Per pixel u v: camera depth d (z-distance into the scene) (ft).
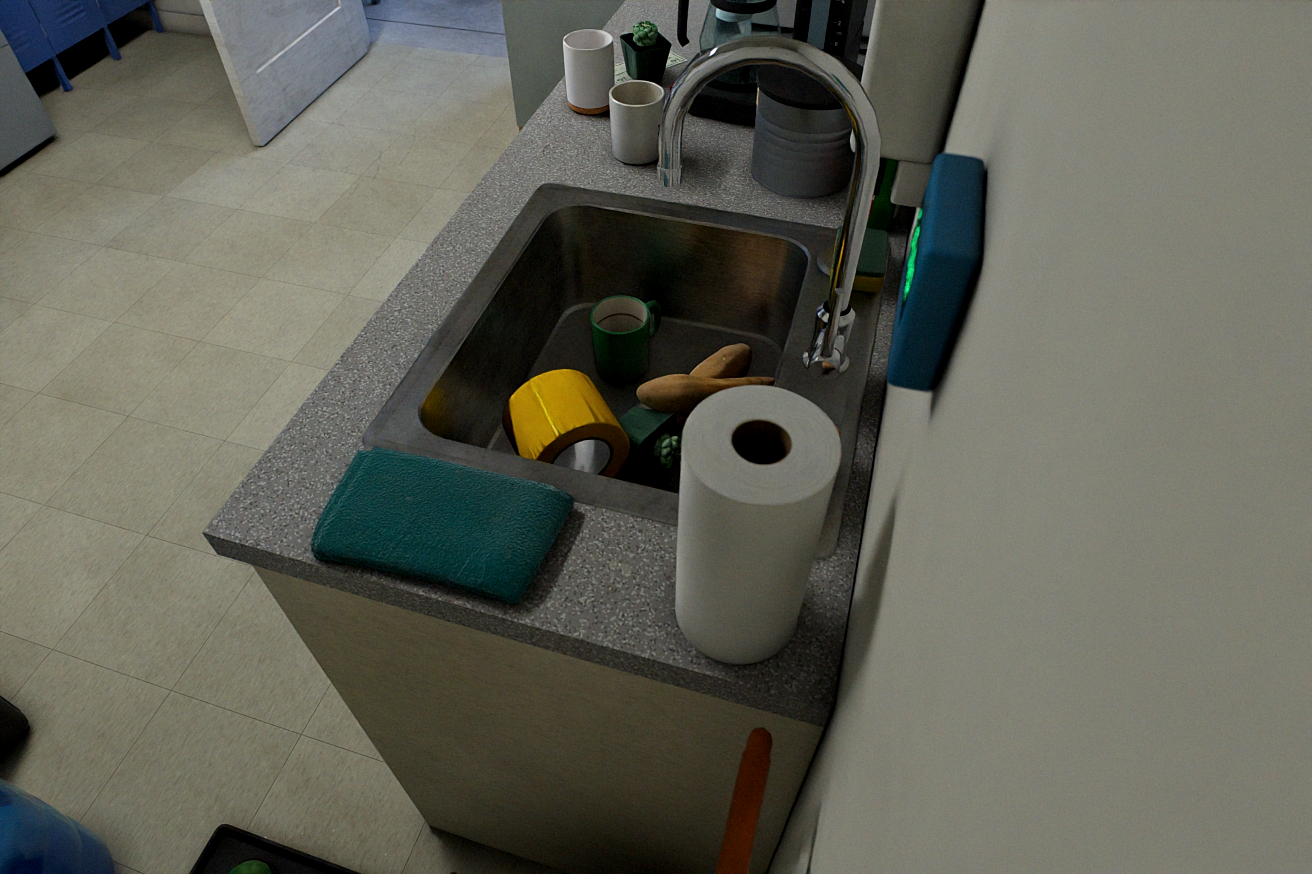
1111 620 0.532
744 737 2.557
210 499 6.480
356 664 3.132
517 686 2.804
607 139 4.261
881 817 1.189
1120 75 0.790
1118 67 0.803
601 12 8.483
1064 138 0.977
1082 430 0.678
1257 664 0.360
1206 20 0.590
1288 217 0.417
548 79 9.213
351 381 3.099
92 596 5.903
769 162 3.847
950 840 0.795
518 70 9.239
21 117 9.717
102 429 6.984
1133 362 0.595
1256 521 0.387
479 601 2.474
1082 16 1.018
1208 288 0.495
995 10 2.064
